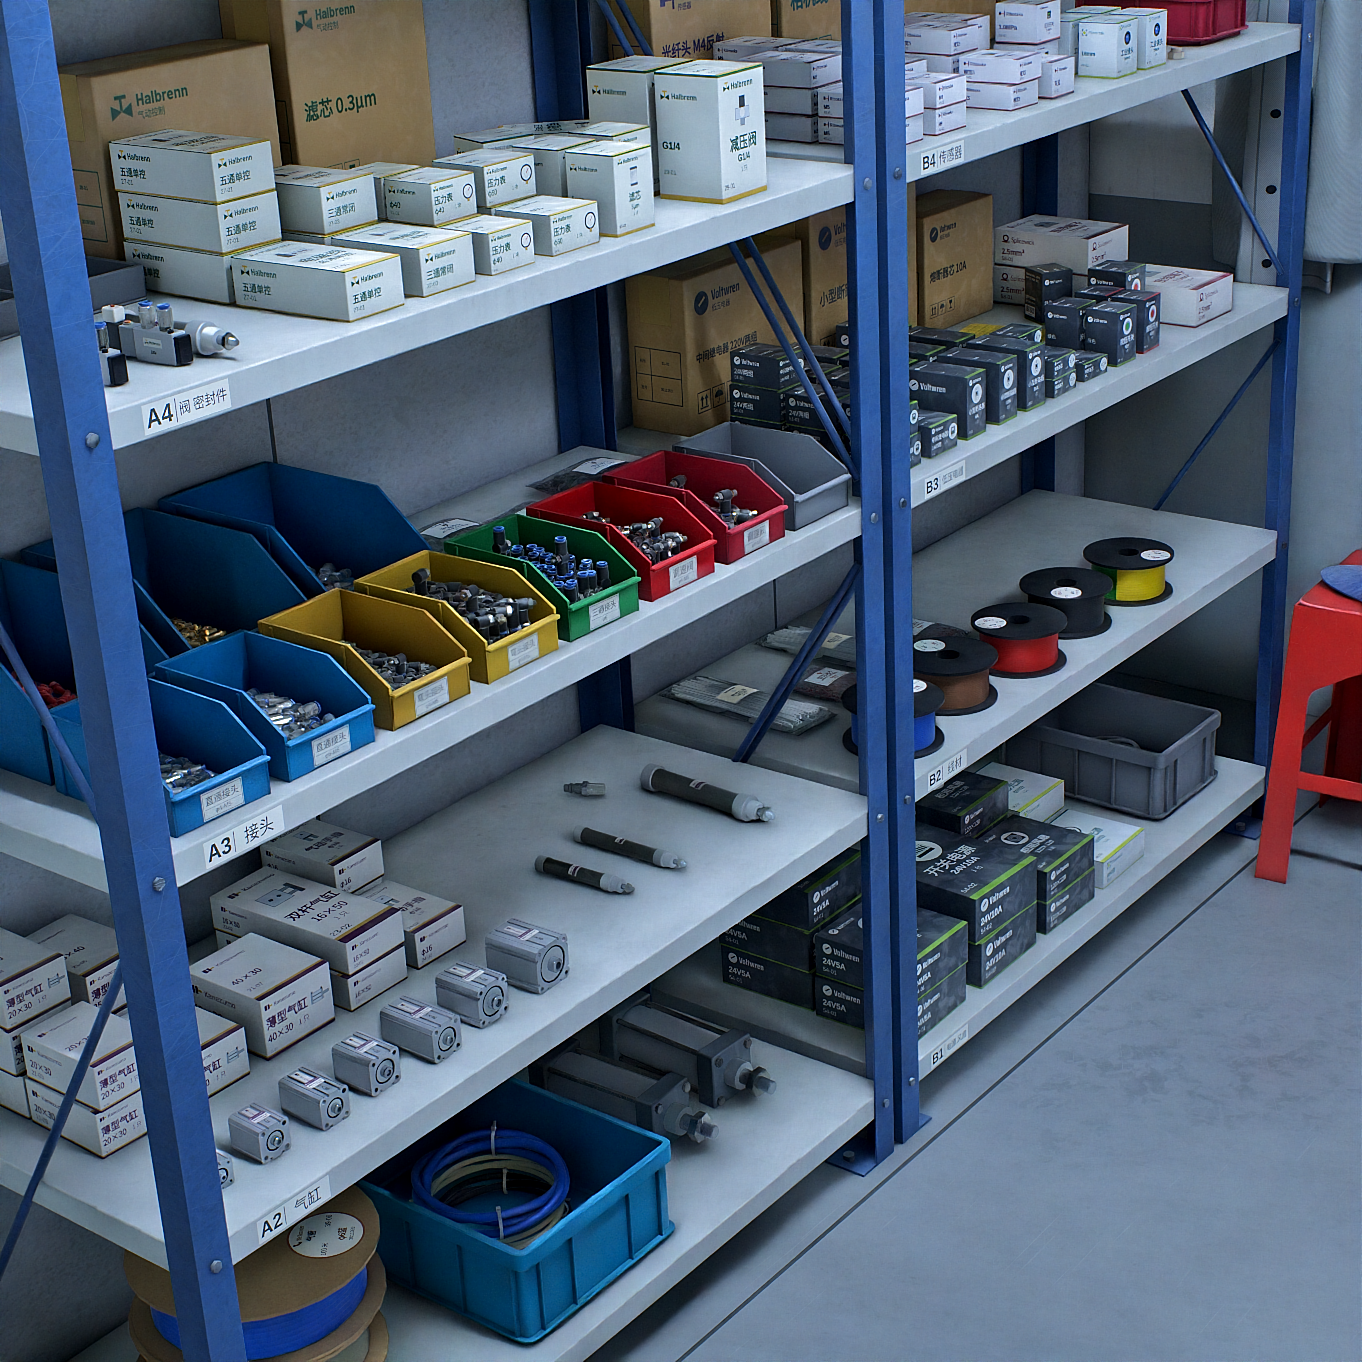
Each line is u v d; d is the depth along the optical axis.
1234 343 3.840
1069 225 3.512
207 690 2.140
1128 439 4.020
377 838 2.858
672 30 2.853
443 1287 2.658
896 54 2.585
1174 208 3.826
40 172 1.745
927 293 3.373
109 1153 2.261
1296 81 3.440
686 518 2.545
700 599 2.508
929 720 3.007
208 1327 2.132
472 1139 2.833
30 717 2.111
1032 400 3.036
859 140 2.562
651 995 3.302
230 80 2.309
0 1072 2.330
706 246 2.395
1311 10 3.381
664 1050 3.049
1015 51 2.903
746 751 3.036
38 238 1.755
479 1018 2.436
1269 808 3.671
